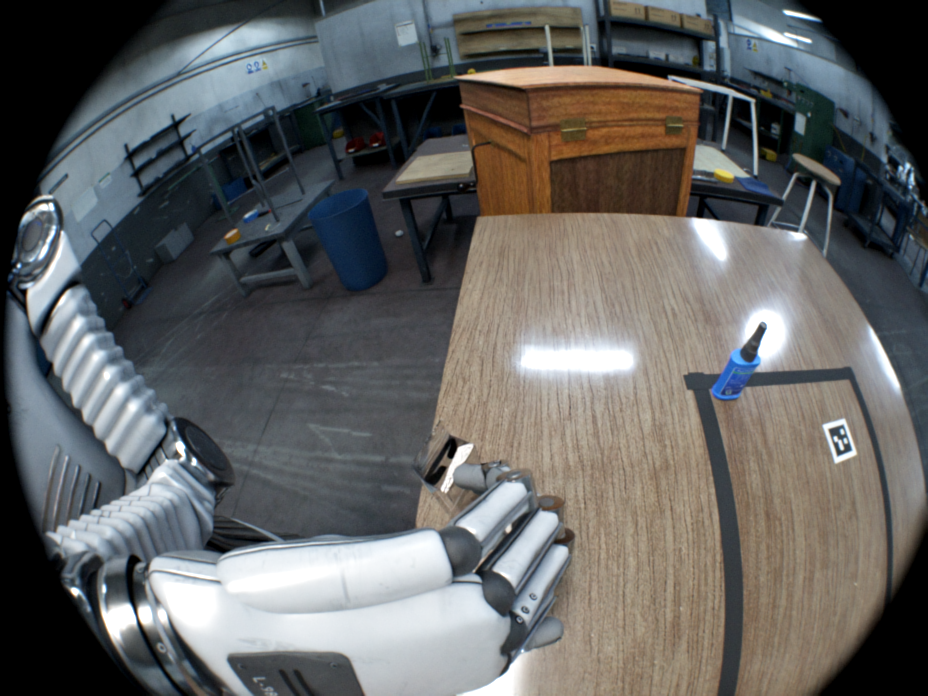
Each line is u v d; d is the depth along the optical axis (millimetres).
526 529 133
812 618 150
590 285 489
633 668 190
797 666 117
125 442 196
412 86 2717
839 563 173
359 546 89
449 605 88
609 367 393
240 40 3310
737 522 252
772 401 323
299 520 1114
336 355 1643
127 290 2783
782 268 471
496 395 391
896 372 983
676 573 238
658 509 281
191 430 266
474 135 965
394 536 95
